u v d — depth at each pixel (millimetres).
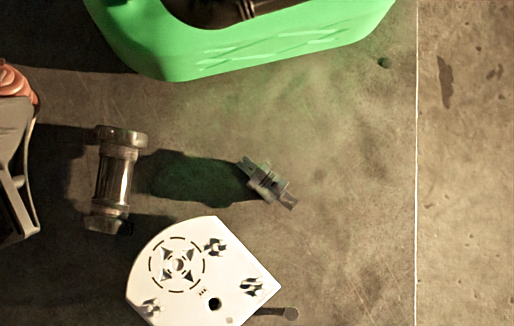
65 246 936
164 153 941
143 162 939
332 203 967
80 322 944
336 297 976
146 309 901
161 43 766
